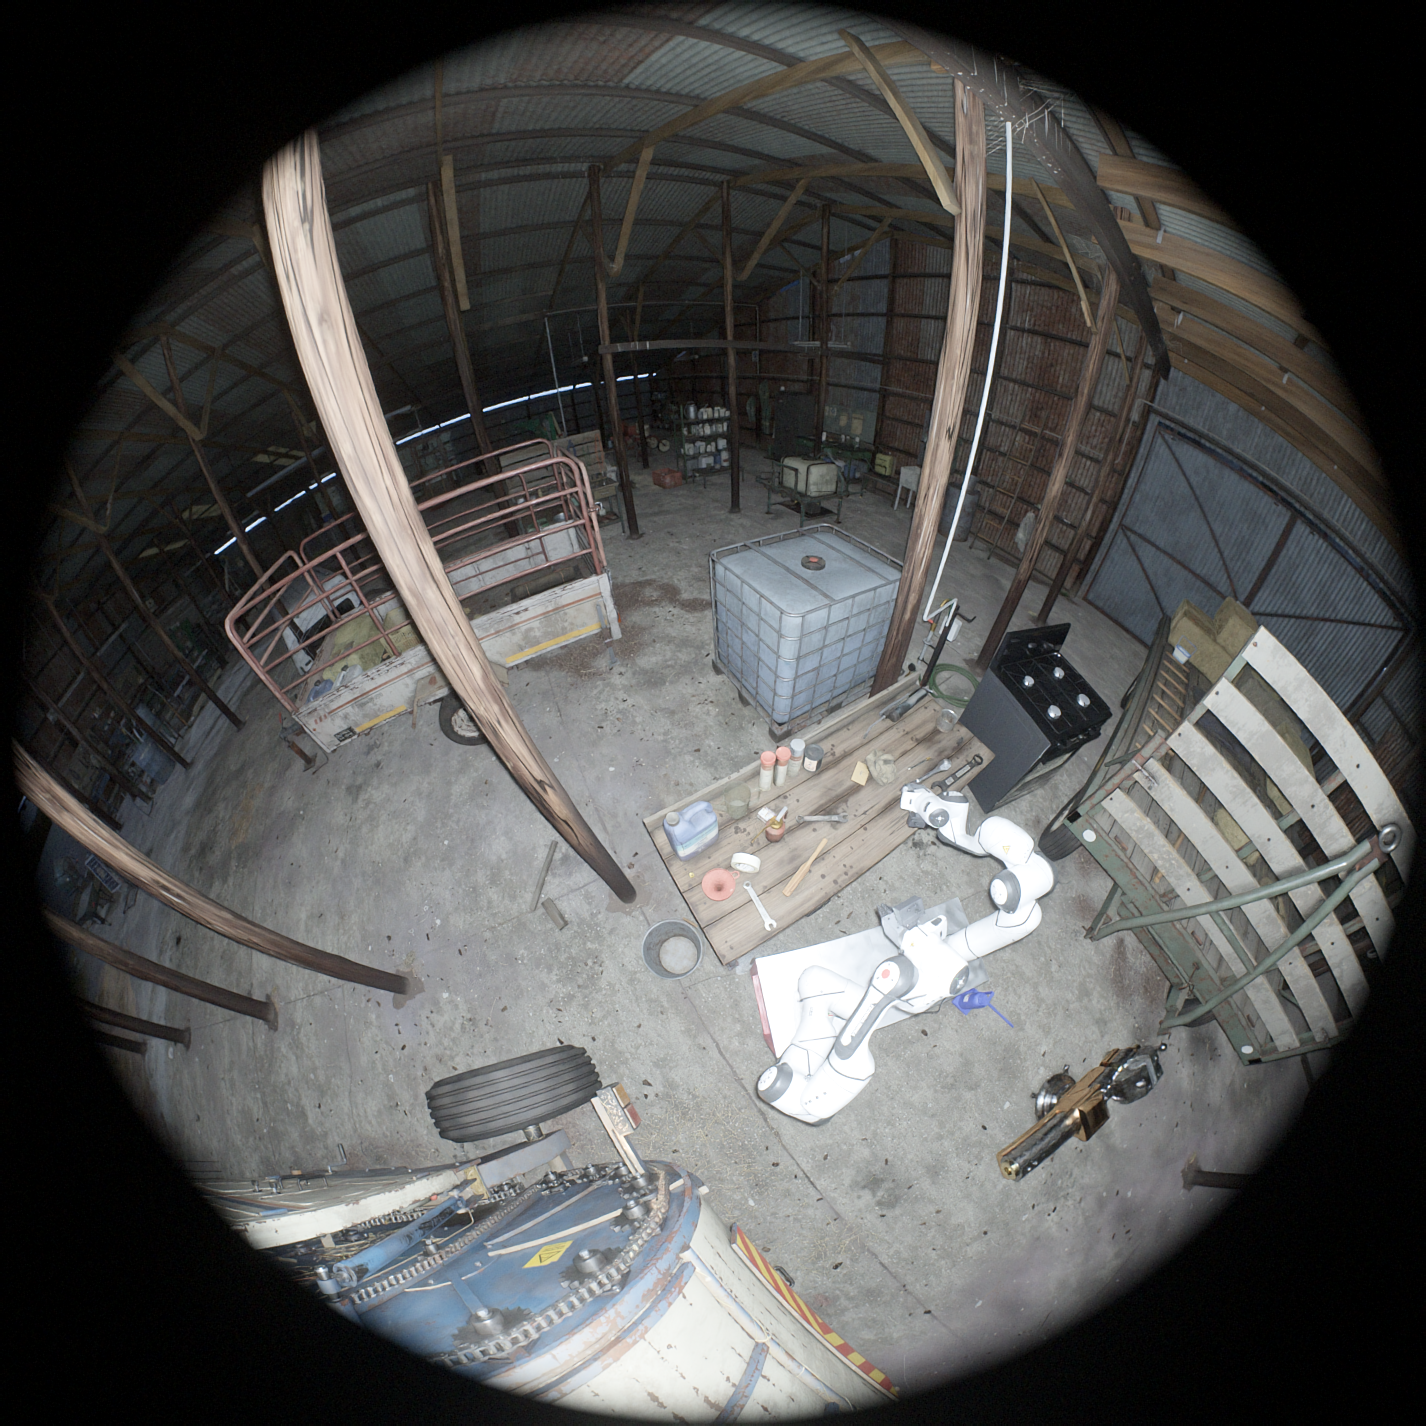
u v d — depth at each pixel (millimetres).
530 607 2639
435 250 1609
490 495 8775
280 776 2738
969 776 1685
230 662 4782
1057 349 2773
